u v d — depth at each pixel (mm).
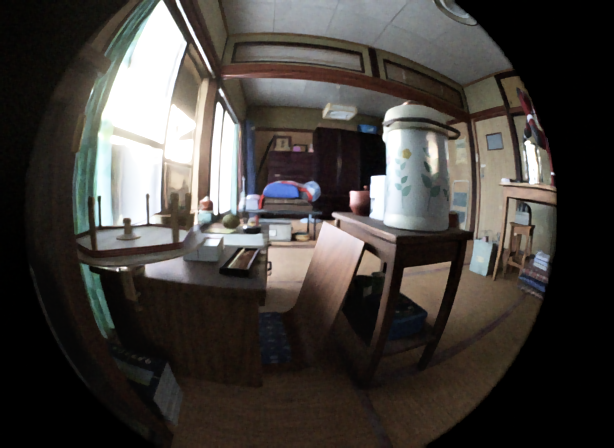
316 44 2031
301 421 356
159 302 443
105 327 514
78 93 106
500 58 765
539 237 997
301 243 2414
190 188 2052
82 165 458
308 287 856
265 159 4809
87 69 97
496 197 1942
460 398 251
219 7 1308
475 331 573
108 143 591
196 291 412
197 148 2038
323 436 293
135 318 441
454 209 2948
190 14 860
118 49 408
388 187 517
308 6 1428
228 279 459
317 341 595
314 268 861
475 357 412
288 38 2004
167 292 442
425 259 437
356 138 4332
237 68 1980
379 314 454
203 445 210
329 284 668
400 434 229
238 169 3834
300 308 864
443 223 429
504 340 380
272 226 2418
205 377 474
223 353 468
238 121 3782
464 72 1796
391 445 195
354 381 506
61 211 123
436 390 355
